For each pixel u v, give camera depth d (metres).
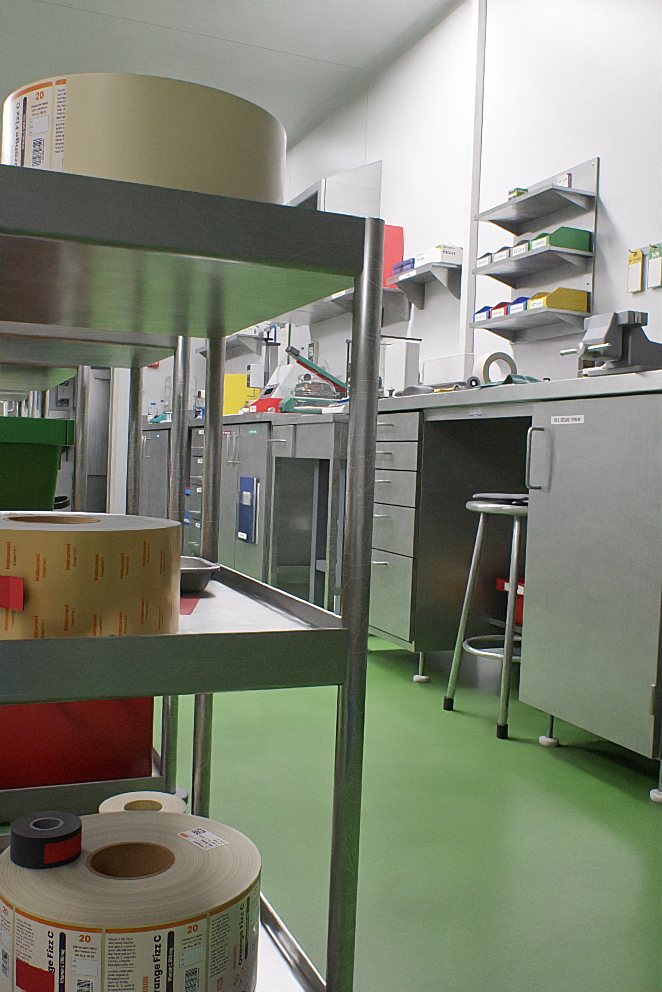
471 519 2.847
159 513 6.170
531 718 2.467
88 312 1.021
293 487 4.199
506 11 3.550
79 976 0.747
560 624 2.100
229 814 1.721
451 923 1.338
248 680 0.743
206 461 1.209
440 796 1.859
